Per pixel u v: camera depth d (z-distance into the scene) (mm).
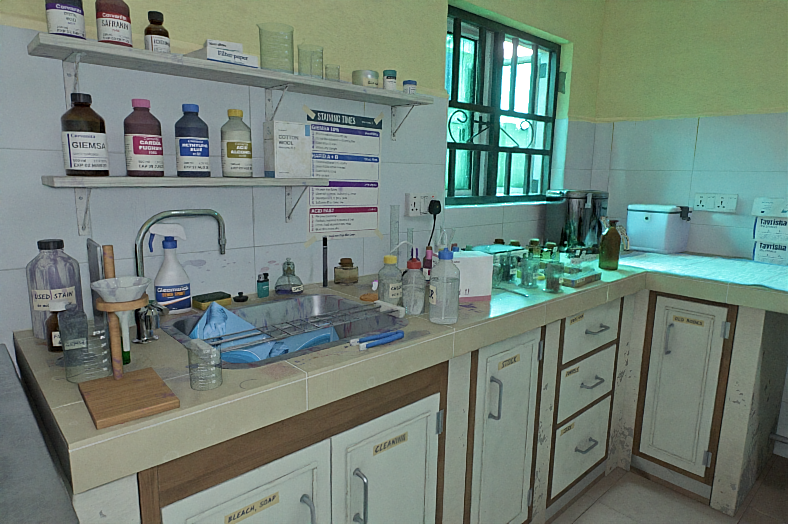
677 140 2422
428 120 1841
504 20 2128
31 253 1080
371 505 1125
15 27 1009
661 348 1954
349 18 1556
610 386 1967
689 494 1943
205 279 1352
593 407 1884
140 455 710
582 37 2510
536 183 2653
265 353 1211
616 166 2651
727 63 2249
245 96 1355
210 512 849
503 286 1598
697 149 2364
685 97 2385
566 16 2385
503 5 2055
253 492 902
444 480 1304
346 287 1544
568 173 2587
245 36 1342
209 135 1304
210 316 1166
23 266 1074
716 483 1865
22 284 1077
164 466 787
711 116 2307
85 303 1164
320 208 1569
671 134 2439
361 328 1317
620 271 1887
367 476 1103
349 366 955
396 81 1724
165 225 1194
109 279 781
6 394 826
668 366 1946
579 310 1580
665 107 2455
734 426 1801
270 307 1336
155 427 719
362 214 1689
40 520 534
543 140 2603
